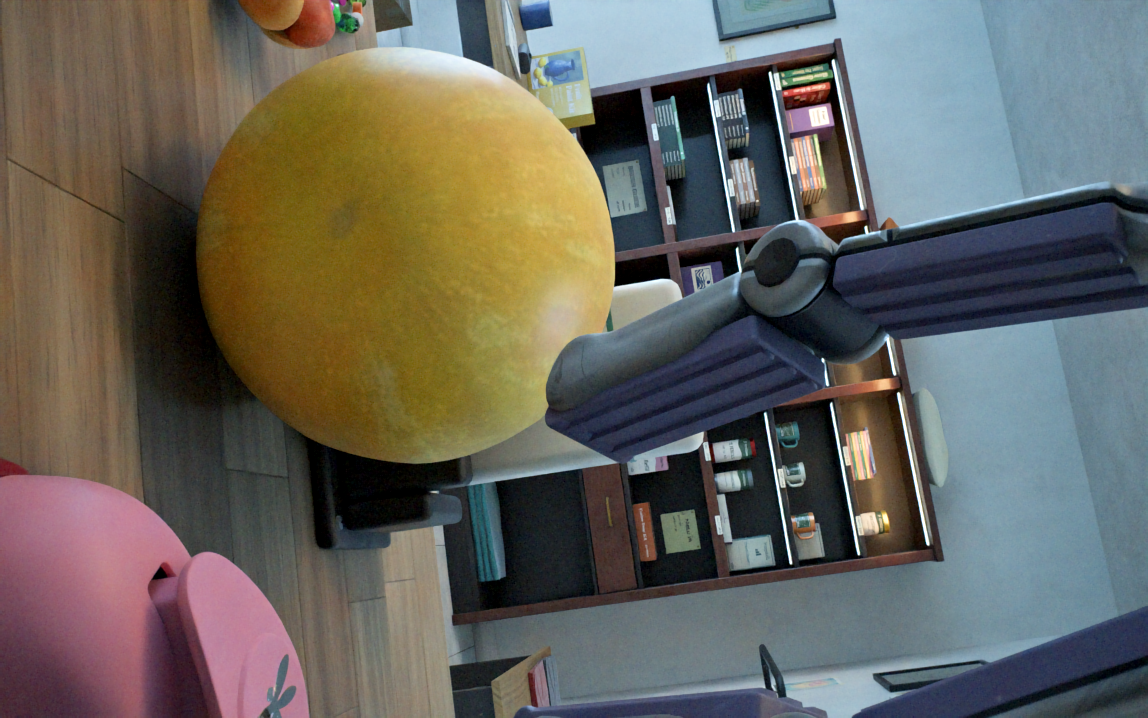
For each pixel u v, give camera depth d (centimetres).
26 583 19.9
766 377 12.9
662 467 447.6
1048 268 10.2
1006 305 11.2
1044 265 10.2
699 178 488.3
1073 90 399.4
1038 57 428.4
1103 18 365.0
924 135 480.4
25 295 26.0
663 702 11.1
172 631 21.8
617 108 482.5
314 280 30.2
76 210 28.9
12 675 19.8
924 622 447.3
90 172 29.9
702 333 12.9
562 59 326.1
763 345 12.4
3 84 26.5
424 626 56.4
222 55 41.0
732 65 459.3
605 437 14.6
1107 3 360.3
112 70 32.1
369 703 45.9
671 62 502.0
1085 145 396.5
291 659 24.5
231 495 35.6
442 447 33.6
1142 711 8.0
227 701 21.3
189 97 37.4
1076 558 443.4
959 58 483.9
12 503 20.9
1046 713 8.3
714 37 501.1
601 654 462.9
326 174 30.0
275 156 30.7
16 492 21.3
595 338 14.4
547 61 326.7
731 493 463.7
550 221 31.4
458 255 30.0
